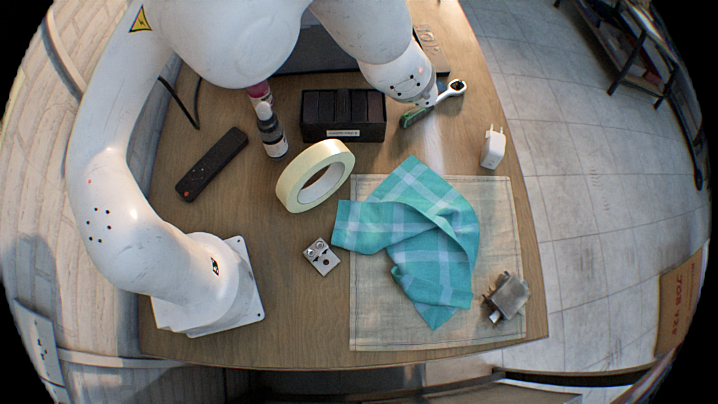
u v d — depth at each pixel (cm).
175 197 53.4
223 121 58.9
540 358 109.7
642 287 116.6
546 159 142.7
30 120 21.4
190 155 56.4
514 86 159.0
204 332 44.4
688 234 124.7
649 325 107.7
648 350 101.6
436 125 58.2
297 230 51.3
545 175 139.5
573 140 147.3
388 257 49.6
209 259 37.8
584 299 117.6
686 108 134.7
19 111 17.7
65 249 30.4
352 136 54.9
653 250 123.5
